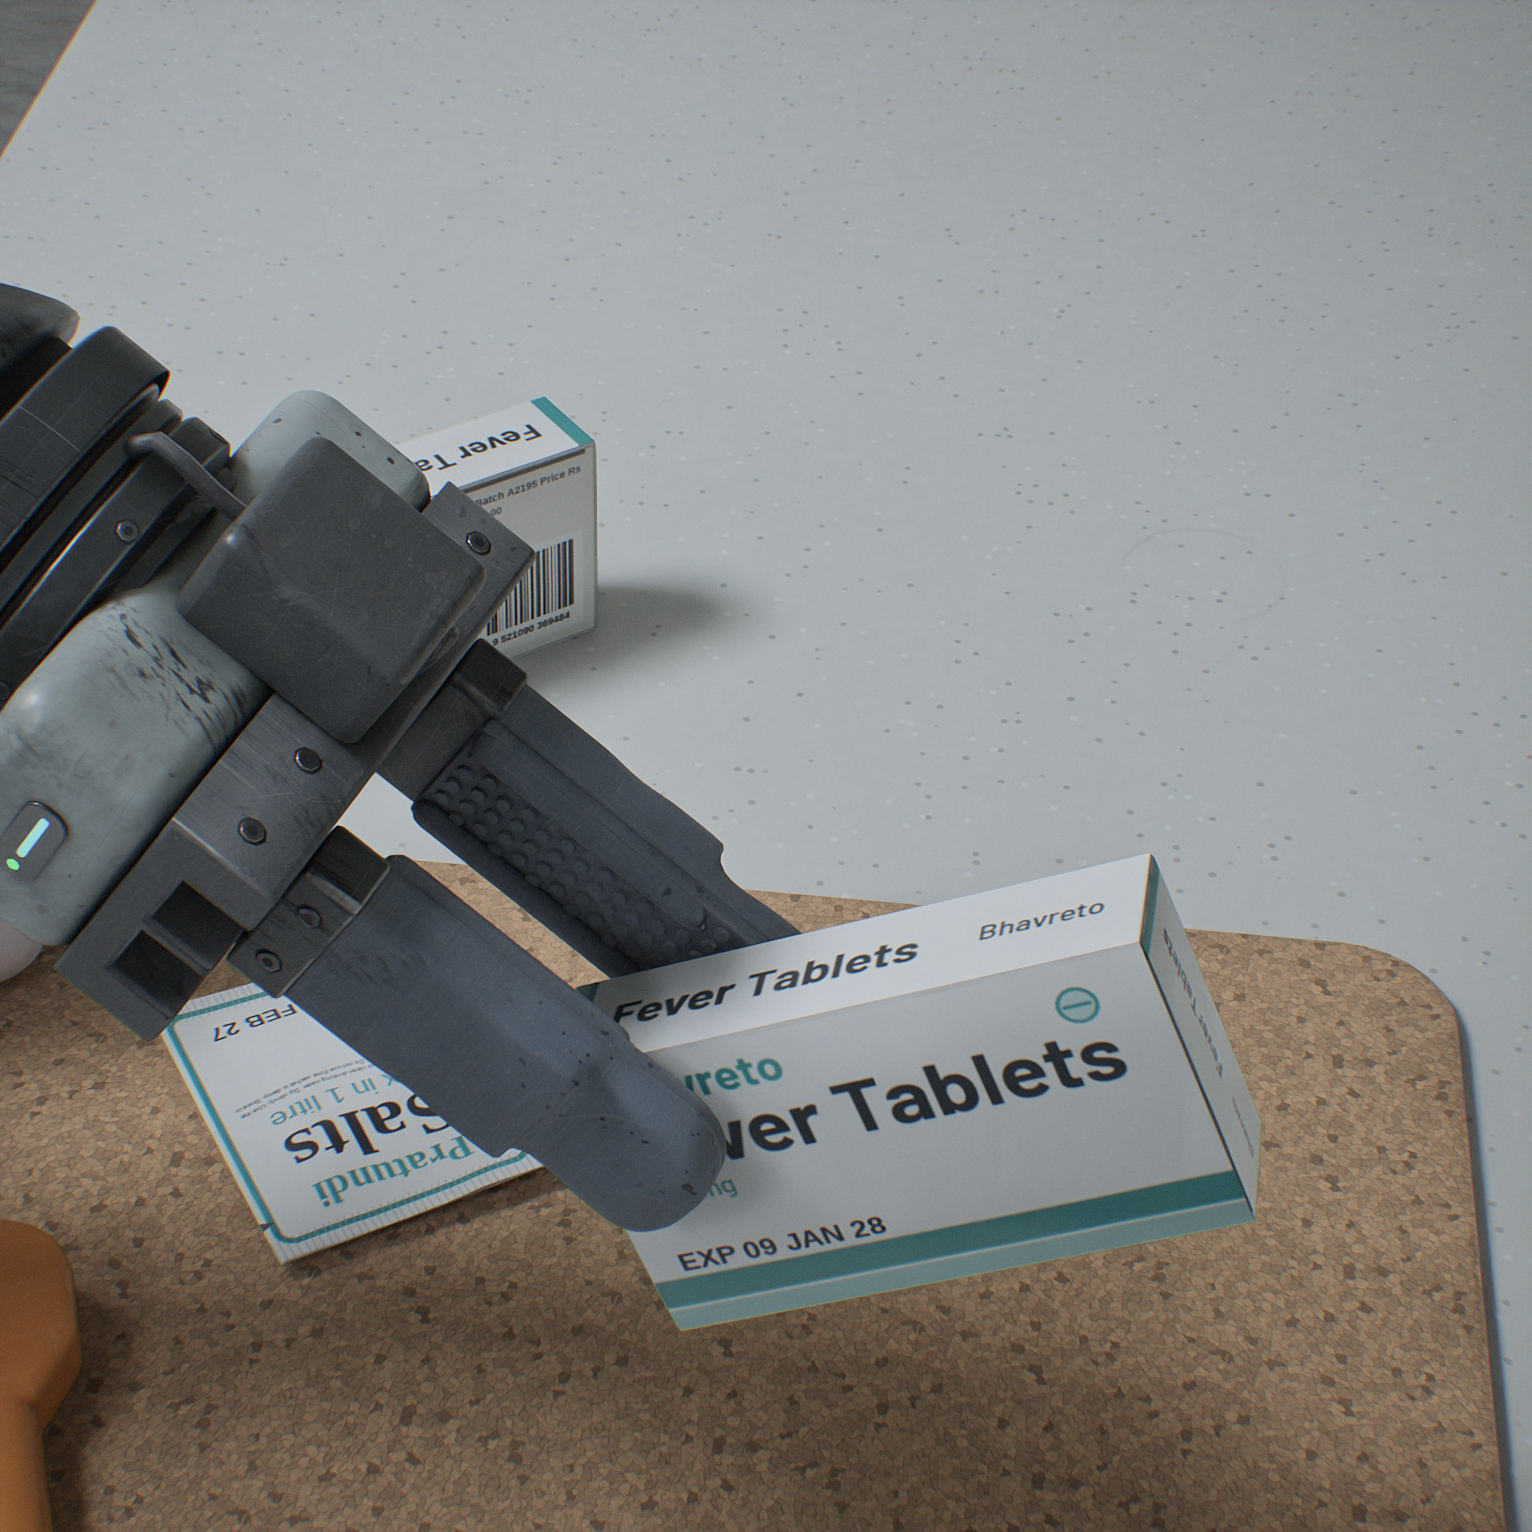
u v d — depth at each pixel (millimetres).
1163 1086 509
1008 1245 532
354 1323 643
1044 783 791
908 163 1040
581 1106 513
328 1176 666
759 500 885
